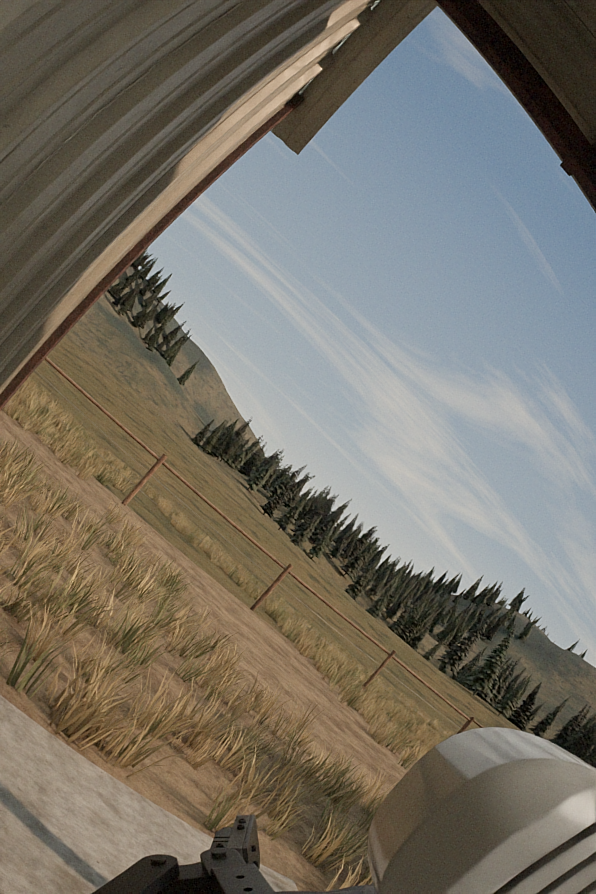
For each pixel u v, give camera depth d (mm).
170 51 1165
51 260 1729
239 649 8807
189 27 1112
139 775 3122
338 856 3956
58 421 16330
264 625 13488
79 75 882
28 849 1842
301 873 3324
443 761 62
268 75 2031
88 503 9766
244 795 3948
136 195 1981
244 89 1841
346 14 1907
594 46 1488
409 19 2175
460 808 52
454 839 50
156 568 9485
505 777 53
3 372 2279
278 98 2463
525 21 1591
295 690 9150
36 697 3025
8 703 2729
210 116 1820
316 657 14982
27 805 2103
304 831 4058
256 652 9647
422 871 50
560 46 1571
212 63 1439
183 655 6195
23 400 13735
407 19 2180
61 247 1730
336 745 7632
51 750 2657
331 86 2657
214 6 1112
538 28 1574
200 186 2705
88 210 1663
